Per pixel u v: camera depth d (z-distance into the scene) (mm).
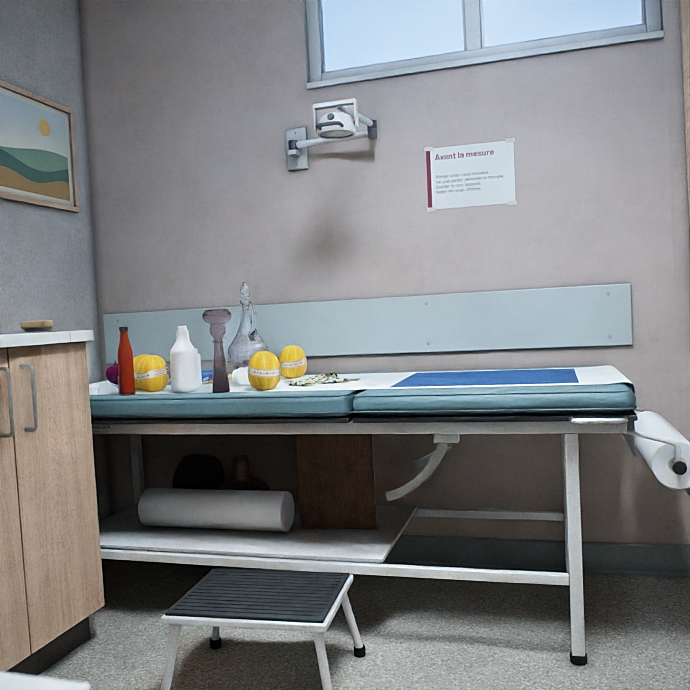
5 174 2312
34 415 1682
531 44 2296
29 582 1688
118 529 2252
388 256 2437
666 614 1947
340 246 2484
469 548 2401
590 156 2231
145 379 2067
